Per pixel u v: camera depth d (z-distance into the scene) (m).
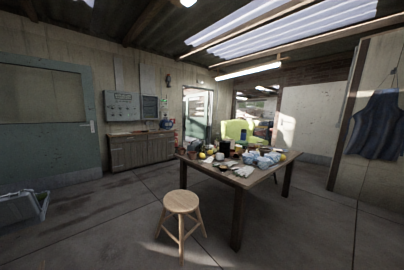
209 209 1.378
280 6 1.304
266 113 9.201
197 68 3.116
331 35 1.710
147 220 1.233
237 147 1.391
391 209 1.376
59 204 1.442
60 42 1.726
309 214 1.317
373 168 1.436
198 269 0.849
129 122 2.304
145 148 2.355
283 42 2.026
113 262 0.886
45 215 1.287
